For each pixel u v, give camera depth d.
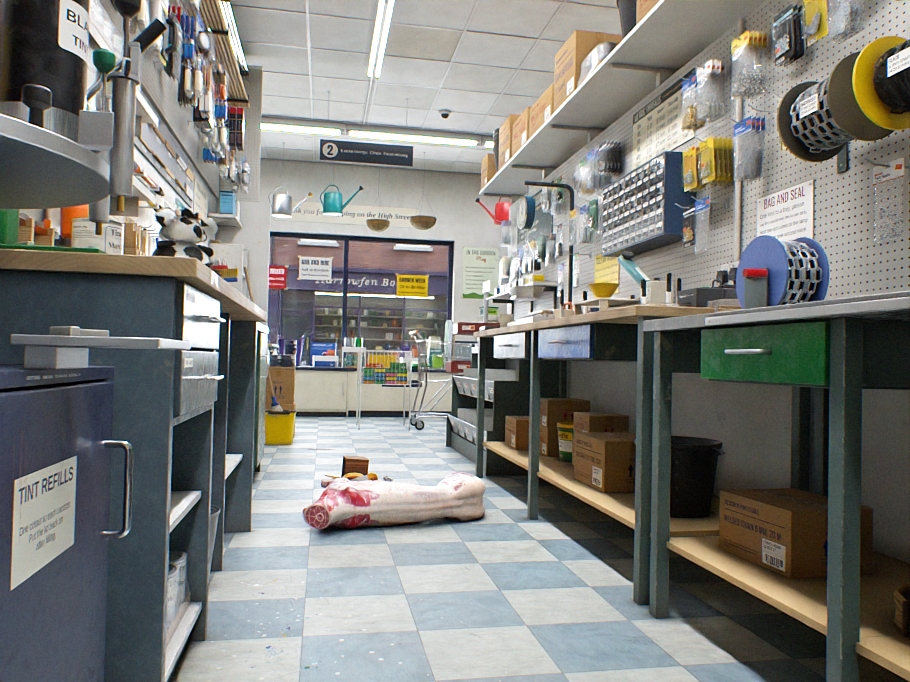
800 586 1.637
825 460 2.132
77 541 0.986
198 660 1.680
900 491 1.917
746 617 2.052
